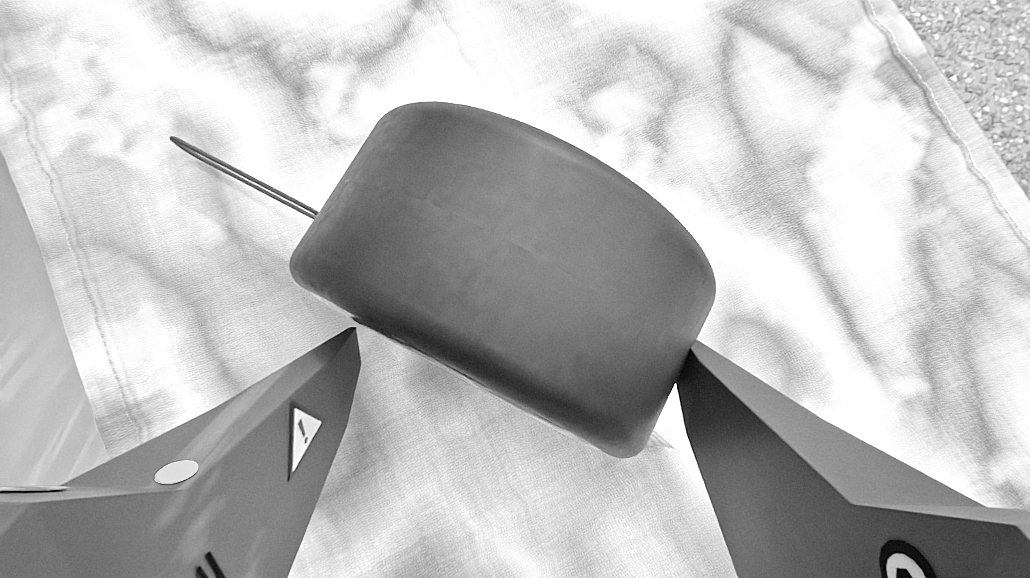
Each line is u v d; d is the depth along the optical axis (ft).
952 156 0.651
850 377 0.599
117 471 0.246
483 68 0.648
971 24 4.107
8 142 0.615
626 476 0.566
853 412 0.592
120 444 0.560
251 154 0.622
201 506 0.246
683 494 0.565
